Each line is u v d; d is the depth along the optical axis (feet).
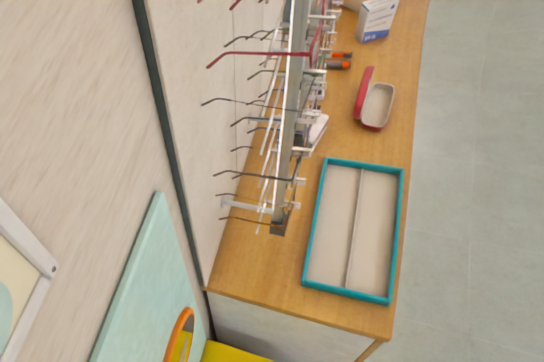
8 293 1.093
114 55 1.384
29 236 1.094
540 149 5.989
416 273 5.569
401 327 5.304
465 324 5.138
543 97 6.360
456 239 5.639
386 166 3.514
